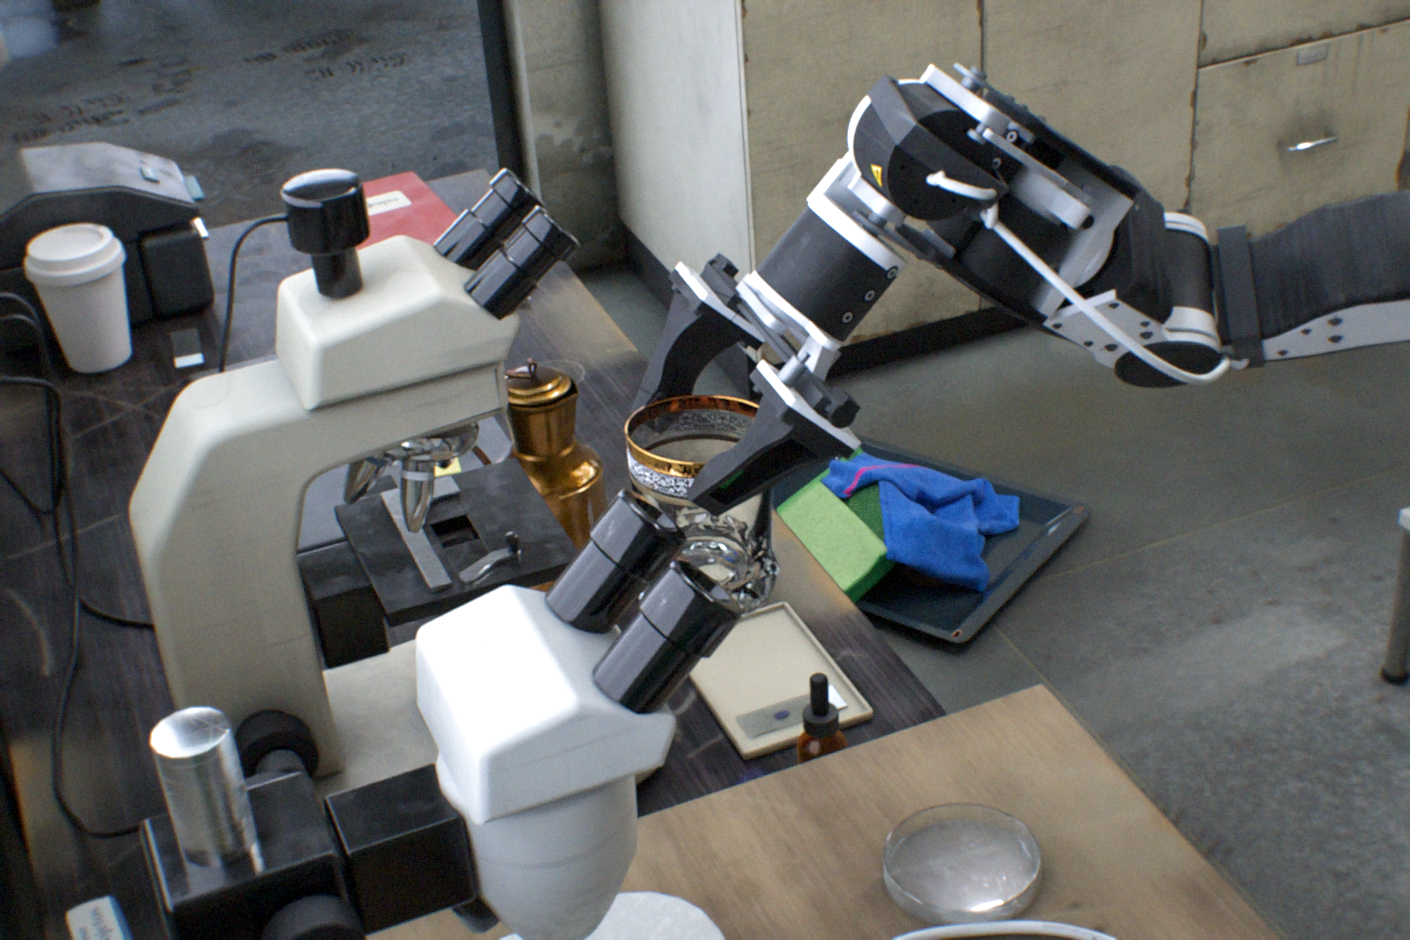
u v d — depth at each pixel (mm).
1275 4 3259
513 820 857
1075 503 2935
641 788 1369
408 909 878
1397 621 2534
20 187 1915
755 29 2902
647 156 3453
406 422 1216
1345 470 3012
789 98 2980
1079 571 2833
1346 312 1059
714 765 1385
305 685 1278
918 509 2790
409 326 1174
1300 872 2307
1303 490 2973
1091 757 1219
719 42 2989
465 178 2265
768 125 2988
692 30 3083
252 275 2084
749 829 1183
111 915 1179
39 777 1417
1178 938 1090
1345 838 2349
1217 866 2324
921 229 3191
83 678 1512
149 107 4574
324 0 5143
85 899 1309
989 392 3269
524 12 3452
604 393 1832
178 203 1950
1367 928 2227
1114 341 1072
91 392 1891
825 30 2949
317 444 1198
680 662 838
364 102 4523
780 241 970
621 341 1915
